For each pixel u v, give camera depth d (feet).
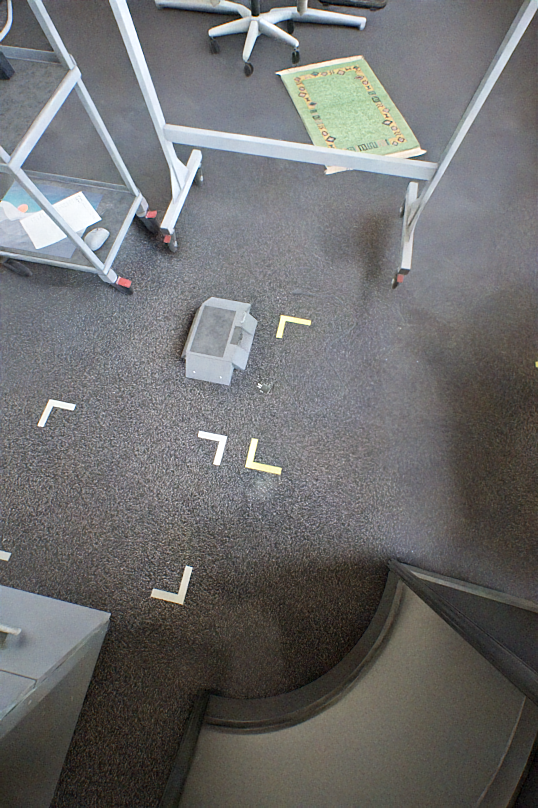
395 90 5.041
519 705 2.309
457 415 3.306
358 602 2.759
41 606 2.453
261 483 3.082
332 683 2.276
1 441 3.215
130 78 5.136
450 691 2.335
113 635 2.679
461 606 1.991
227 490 3.061
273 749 2.228
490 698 2.322
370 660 2.276
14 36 5.516
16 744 1.695
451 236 4.079
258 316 3.692
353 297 3.777
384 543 2.911
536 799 1.958
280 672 2.598
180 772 1.763
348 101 4.884
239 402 3.350
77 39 5.488
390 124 4.723
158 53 5.357
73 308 3.725
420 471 3.120
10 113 2.246
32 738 1.828
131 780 2.383
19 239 3.354
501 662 1.325
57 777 2.226
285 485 3.076
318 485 3.076
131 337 3.601
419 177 3.054
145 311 3.712
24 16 5.718
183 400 3.357
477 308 3.729
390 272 3.896
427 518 2.980
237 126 4.762
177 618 2.719
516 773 2.096
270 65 5.250
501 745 2.236
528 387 3.407
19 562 2.859
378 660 2.395
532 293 3.797
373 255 3.980
